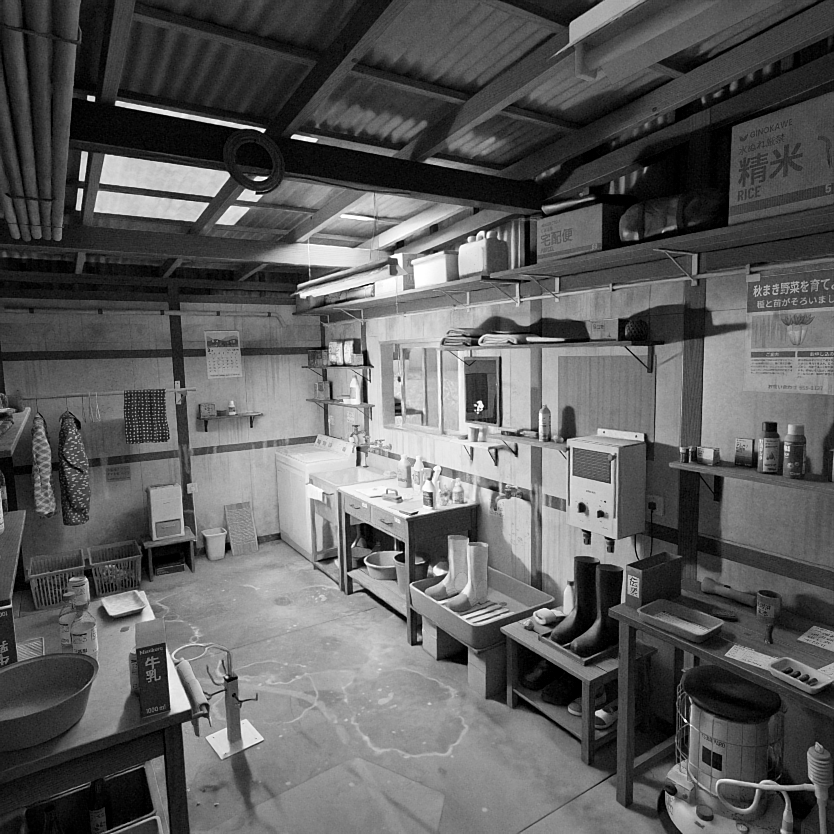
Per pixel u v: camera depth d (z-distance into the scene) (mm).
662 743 2354
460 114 2281
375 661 3294
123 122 1949
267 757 2527
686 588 2326
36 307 4329
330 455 4973
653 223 2186
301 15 1730
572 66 2118
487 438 3532
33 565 4378
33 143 1458
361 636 3589
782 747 1943
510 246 3389
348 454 4947
